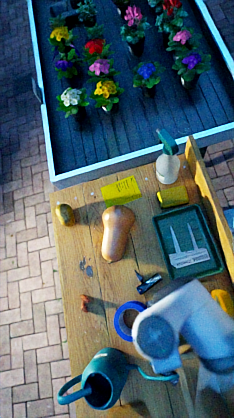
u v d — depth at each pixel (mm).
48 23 1525
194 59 1010
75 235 878
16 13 2842
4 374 1627
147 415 662
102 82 1154
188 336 407
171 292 428
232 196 1654
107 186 908
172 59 1221
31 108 2328
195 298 412
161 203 805
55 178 1067
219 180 1707
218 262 727
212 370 381
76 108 1135
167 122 1115
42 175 2058
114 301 778
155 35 1296
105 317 770
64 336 1616
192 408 554
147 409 670
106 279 805
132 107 1190
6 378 1616
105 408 585
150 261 791
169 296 426
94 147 1162
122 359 694
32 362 1610
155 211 839
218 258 723
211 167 1749
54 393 1524
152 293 760
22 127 2277
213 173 1732
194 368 675
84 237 868
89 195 915
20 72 2521
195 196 824
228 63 1051
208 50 1193
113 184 905
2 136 2299
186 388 568
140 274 786
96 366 616
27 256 1858
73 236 878
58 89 1333
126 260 809
